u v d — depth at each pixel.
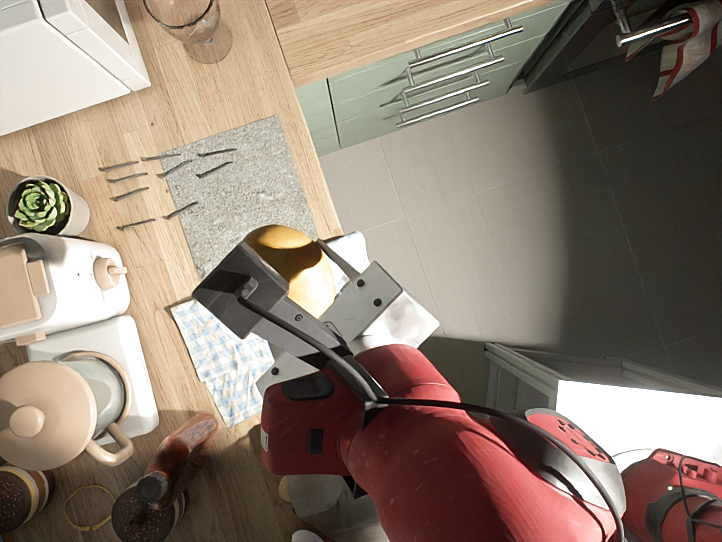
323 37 0.937
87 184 0.933
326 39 0.937
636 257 1.842
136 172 0.933
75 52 0.754
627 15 1.176
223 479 0.925
